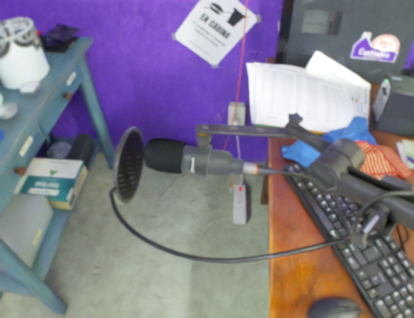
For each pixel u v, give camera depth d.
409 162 0.777
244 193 1.625
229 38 1.277
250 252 1.455
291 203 0.715
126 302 1.320
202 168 0.593
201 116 1.605
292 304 0.570
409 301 0.536
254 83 0.918
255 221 1.560
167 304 1.312
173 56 1.371
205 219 1.578
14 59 0.987
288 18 0.895
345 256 0.606
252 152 1.749
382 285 0.566
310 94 0.903
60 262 1.444
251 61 1.344
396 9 0.815
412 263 0.606
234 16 1.206
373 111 0.890
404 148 0.811
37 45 1.035
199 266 1.419
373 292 0.556
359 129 0.830
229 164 0.594
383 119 0.825
